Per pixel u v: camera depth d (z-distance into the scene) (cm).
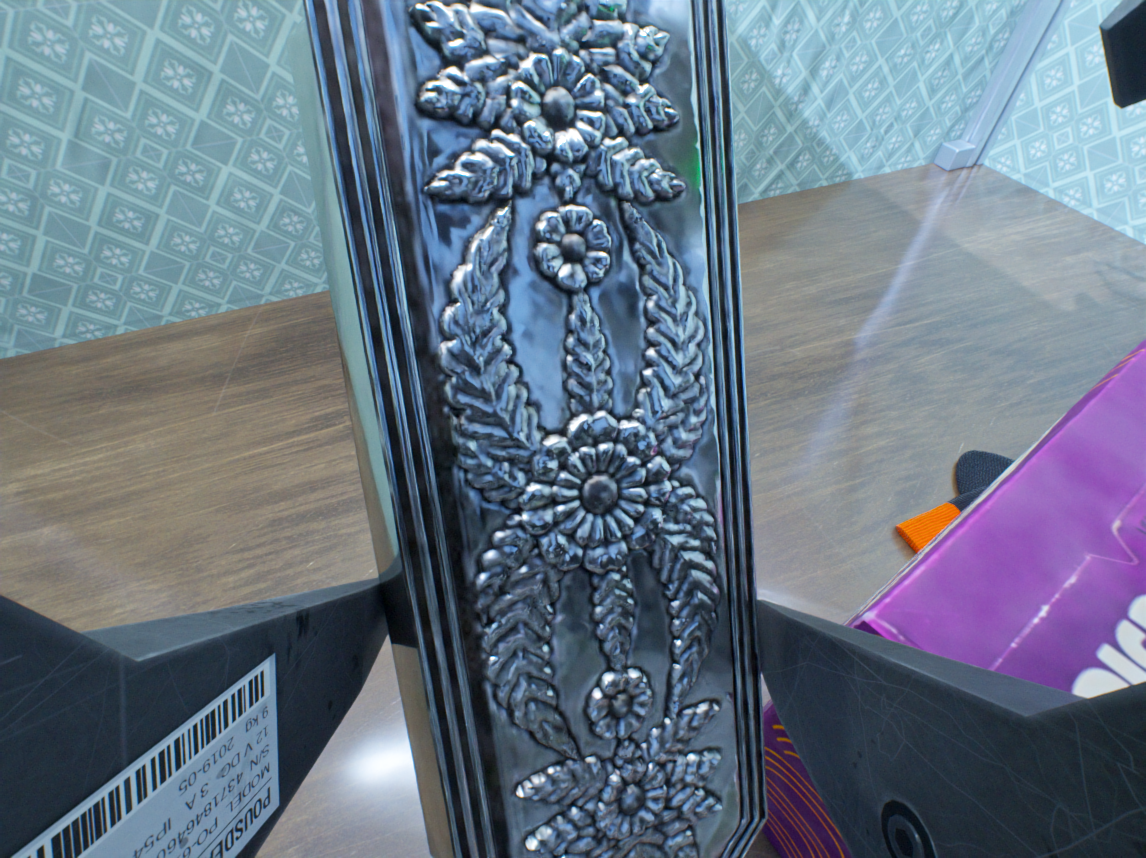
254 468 40.9
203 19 38.4
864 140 64.6
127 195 44.7
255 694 6.5
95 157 42.2
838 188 67.0
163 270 49.9
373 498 8.9
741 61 52.9
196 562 35.7
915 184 66.9
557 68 6.9
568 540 7.8
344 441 42.3
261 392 46.5
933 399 42.8
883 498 36.9
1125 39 5.1
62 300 49.0
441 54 6.5
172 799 5.4
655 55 7.4
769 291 53.3
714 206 8.2
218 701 5.9
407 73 6.3
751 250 58.4
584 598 8.2
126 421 44.8
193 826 5.7
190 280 51.3
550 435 7.6
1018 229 59.0
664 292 7.9
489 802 8.0
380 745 28.1
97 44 37.6
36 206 43.3
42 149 40.8
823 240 59.1
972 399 42.7
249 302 54.8
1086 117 58.2
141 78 39.7
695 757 9.4
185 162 44.3
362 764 27.6
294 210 49.8
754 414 42.5
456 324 6.8
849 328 49.0
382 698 29.7
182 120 42.3
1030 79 62.3
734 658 9.6
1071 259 54.9
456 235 6.8
